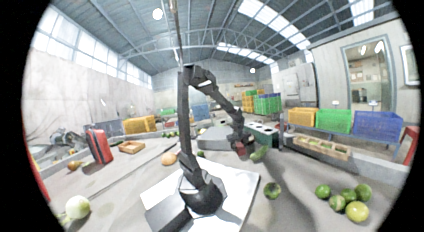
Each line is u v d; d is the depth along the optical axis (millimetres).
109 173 250
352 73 2070
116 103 2565
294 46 4909
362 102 1628
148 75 6342
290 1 1960
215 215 159
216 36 5297
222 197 217
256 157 399
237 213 159
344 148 161
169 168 407
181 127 235
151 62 5098
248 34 4903
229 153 534
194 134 824
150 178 308
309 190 158
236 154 511
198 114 1120
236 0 2556
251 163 402
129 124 1256
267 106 3696
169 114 3440
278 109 3904
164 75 7416
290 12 2499
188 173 211
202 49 6487
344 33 805
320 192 117
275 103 3842
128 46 2704
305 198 140
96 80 1508
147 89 5990
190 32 4046
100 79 1698
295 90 4250
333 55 1337
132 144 672
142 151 579
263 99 3693
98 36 1240
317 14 1909
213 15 3272
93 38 1101
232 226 122
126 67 3377
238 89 9645
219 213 165
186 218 141
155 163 440
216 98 357
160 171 373
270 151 462
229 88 9320
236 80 9700
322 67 1763
